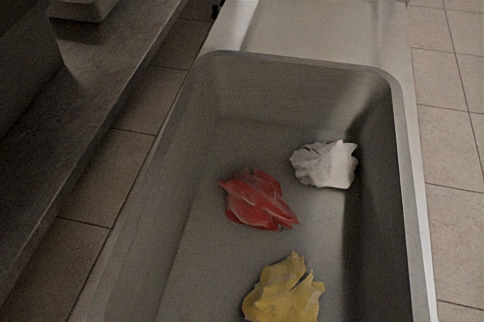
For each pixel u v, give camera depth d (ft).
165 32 2.889
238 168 2.178
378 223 1.678
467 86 3.631
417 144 2.299
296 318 1.536
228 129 2.374
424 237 1.904
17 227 1.764
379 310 1.463
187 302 1.698
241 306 1.685
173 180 1.744
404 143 1.671
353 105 2.175
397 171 1.591
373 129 2.051
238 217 1.919
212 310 1.675
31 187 1.909
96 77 2.461
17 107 2.174
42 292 2.400
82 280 2.448
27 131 2.158
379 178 1.792
